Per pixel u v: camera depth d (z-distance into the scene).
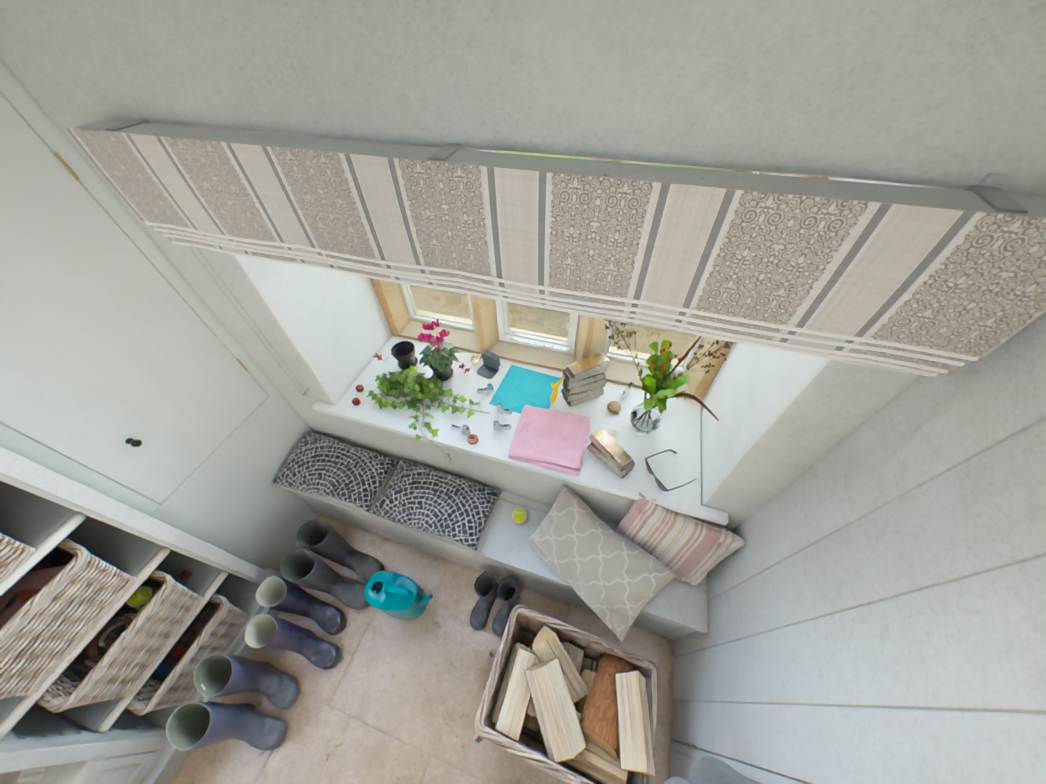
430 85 0.586
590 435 1.377
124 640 1.162
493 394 1.619
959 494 0.567
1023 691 0.441
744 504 1.188
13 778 1.134
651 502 1.281
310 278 1.336
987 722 0.469
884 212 0.458
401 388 1.592
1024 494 0.484
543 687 1.287
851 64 0.434
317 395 1.589
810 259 0.521
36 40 0.745
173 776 1.432
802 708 0.795
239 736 1.414
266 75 0.654
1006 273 0.464
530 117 0.576
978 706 0.482
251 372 1.531
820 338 0.613
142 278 1.122
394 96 0.615
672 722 1.495
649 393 1.318
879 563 0.683
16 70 0.815
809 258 0.520
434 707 1.554
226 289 1.200
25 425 0.957
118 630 1.284
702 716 1.247
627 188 0.529
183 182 0.786
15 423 0.940
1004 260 0.455
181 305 1.237
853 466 0.805
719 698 1.160
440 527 1.528
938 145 0.461
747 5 0.426
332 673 1.638
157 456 1.265
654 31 0.465
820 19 0.417
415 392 1.538
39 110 0.869
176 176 0.779
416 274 0.789
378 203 0.674
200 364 1.334
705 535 1.259
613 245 0.597
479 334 1.692
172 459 1.313
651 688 1.328
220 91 0.703
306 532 1.700
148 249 1.120
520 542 1.569
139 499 1.240
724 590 1.295
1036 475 0.476
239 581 1.760
